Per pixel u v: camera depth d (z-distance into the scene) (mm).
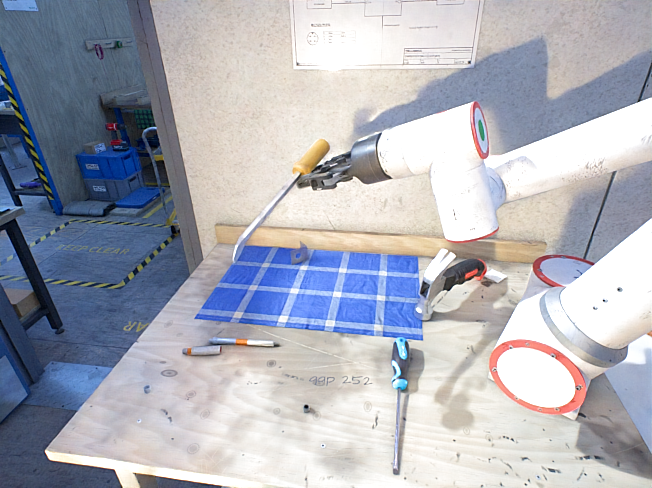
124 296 2445
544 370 524
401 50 914
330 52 939
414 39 899
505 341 546
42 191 3511
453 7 859
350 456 623
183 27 969
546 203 1033
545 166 574
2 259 2866
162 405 714
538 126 948
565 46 864
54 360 1994
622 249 456
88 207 3466
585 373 506
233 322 905
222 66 998
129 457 631
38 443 1604
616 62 864
